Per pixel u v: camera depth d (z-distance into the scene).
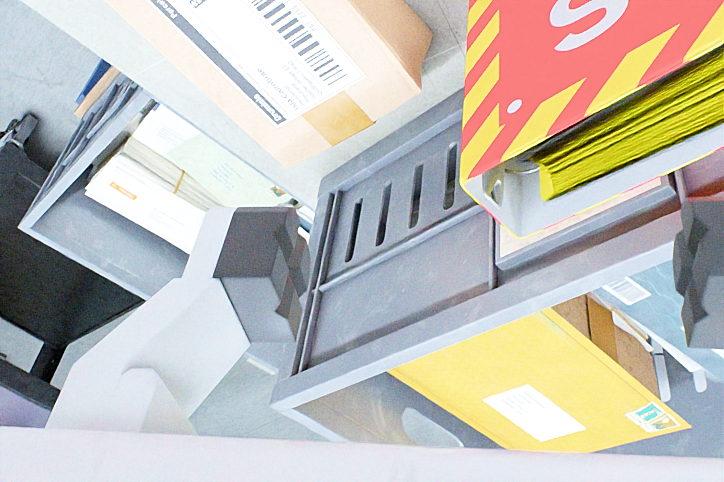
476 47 0.427
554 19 0.383
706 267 0.100
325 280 0.695
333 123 0.629
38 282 2.086
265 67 0.594
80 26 0.696
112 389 0.099
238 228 0.119
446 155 0.666
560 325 0.609
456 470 0.077
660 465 0.074
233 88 0.615
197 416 3.034
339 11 0.548
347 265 0.681
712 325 0.106
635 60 0.316
